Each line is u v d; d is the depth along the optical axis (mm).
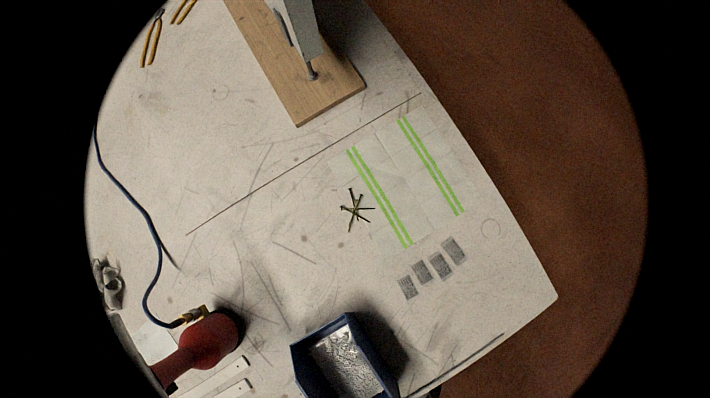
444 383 1352
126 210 583
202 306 523
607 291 1411
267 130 601
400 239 585
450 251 584
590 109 1529
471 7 1588
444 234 589
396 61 623
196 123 601
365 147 605
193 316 480
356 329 505
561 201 1463
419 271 579
